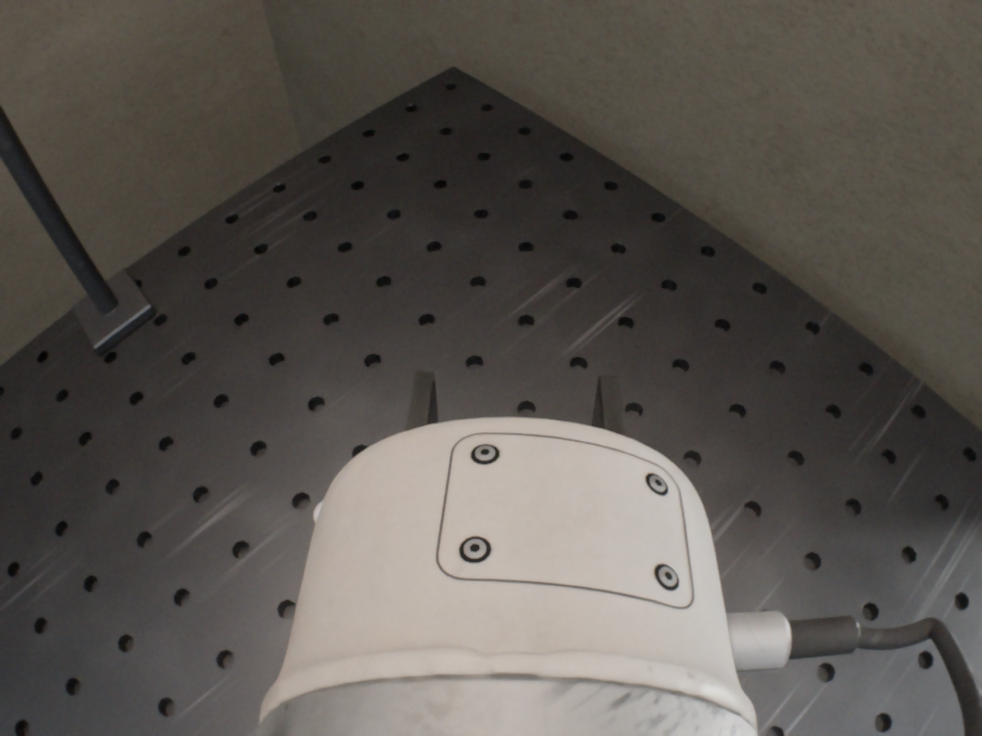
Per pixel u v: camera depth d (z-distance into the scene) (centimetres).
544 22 62.7
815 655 11.5
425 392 15.0
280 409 49.8
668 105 58.0
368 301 54.8
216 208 61.2
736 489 45.6
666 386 50.0
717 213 61.7
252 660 40.3
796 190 53.0
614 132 65.5
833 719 37.0
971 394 49.7
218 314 54.6
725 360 51.0
